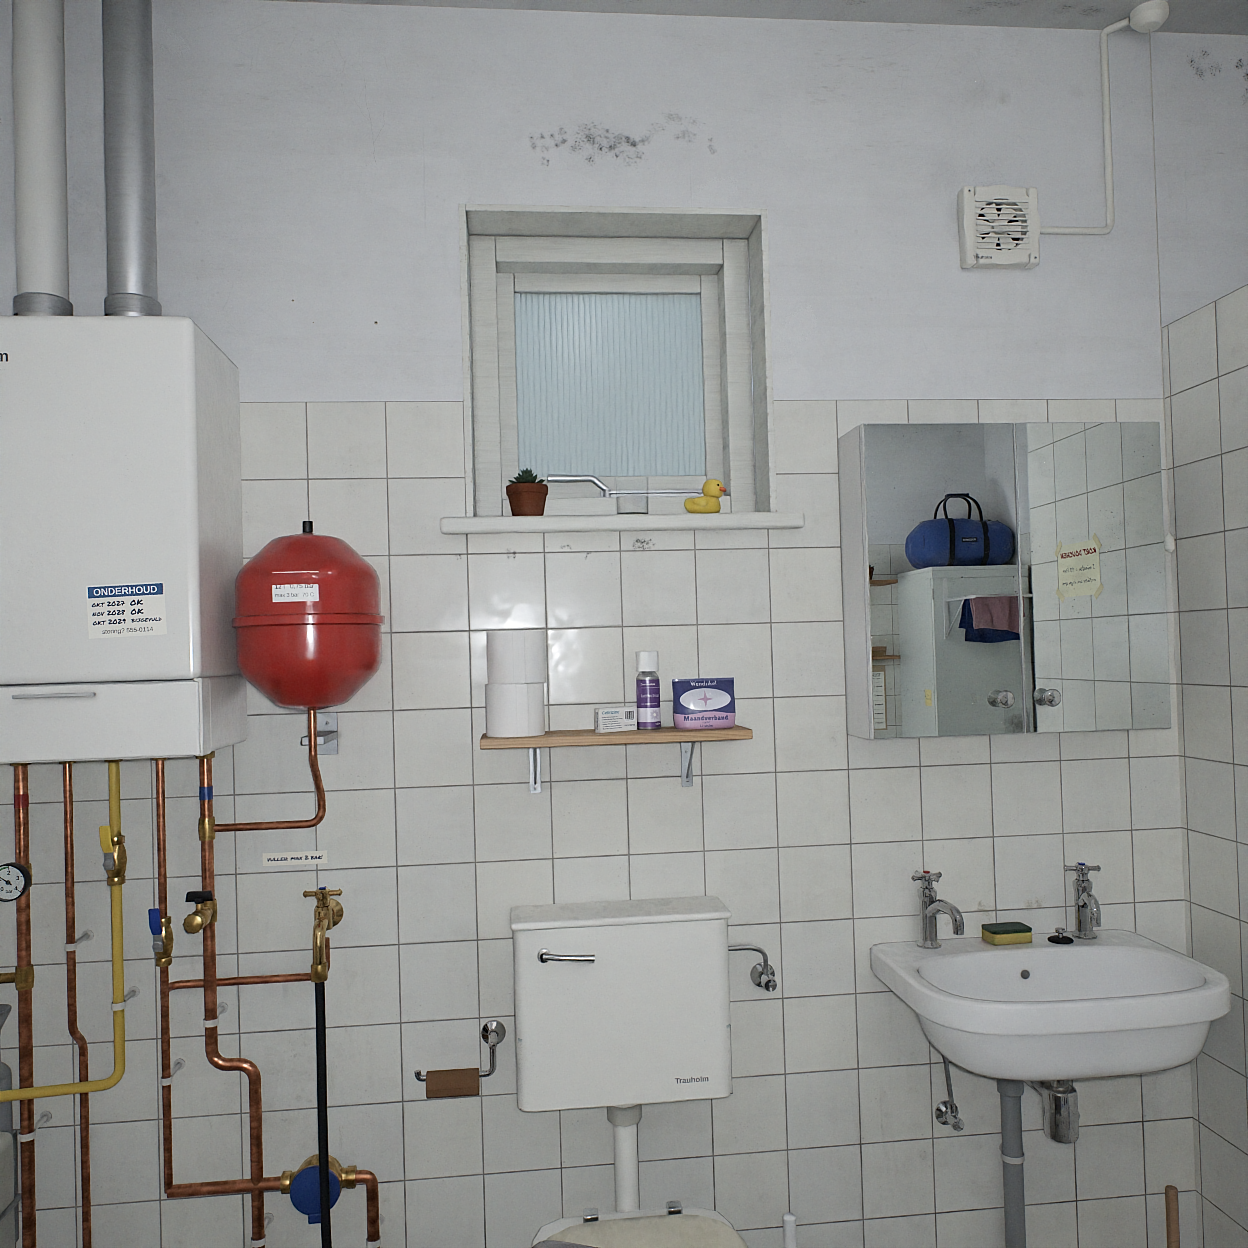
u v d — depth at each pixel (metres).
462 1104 2.036
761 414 2.178
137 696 1.693
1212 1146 2.130
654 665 2.015
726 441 2.268
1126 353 2.213
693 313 2.327
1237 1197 2.059
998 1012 1.736
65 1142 1.959
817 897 2.118
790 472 2.131
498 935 2.050
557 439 2.290
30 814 1.965
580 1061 1.921
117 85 1.827
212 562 1.796
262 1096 1.998
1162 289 2.224
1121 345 2.212
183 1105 1.982
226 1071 1.992
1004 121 2.196
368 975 2.023
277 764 2.014
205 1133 1.985
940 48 2.184
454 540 2.058
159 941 1.882
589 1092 1.921
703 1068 1.944
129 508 1.698
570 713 2.074
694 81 2.128
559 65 2.100
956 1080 2.140
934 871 2.145
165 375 1.708
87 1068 1.936
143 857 1.985
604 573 2.087
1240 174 2.249
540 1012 1.915
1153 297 2.222
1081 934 2.110
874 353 2.155
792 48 2.151
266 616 1.759
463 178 2.075
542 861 2.062
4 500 1.678
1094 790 2.184
